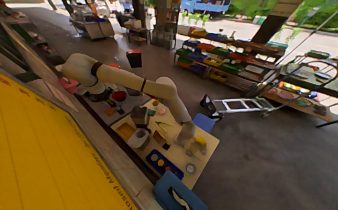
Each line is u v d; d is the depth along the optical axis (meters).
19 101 0.179
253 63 2.108
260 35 2.204
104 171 0.222
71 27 5.842
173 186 0.424
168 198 0.399
